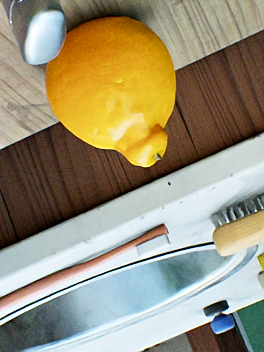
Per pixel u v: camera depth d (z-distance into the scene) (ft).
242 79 2.062
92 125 1.359
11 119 1.667
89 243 2.013
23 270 2.032
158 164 2.062
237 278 3.413
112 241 2.074
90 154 2.111
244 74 2.064
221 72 2.079
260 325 5.750
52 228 2.037
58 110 1.387
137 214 1.993
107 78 1.319
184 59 1.711
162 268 3.334
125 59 1.323
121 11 1.431
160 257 2.465
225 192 2.044
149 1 1.435
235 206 2.176
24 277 2.078
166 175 2.005
